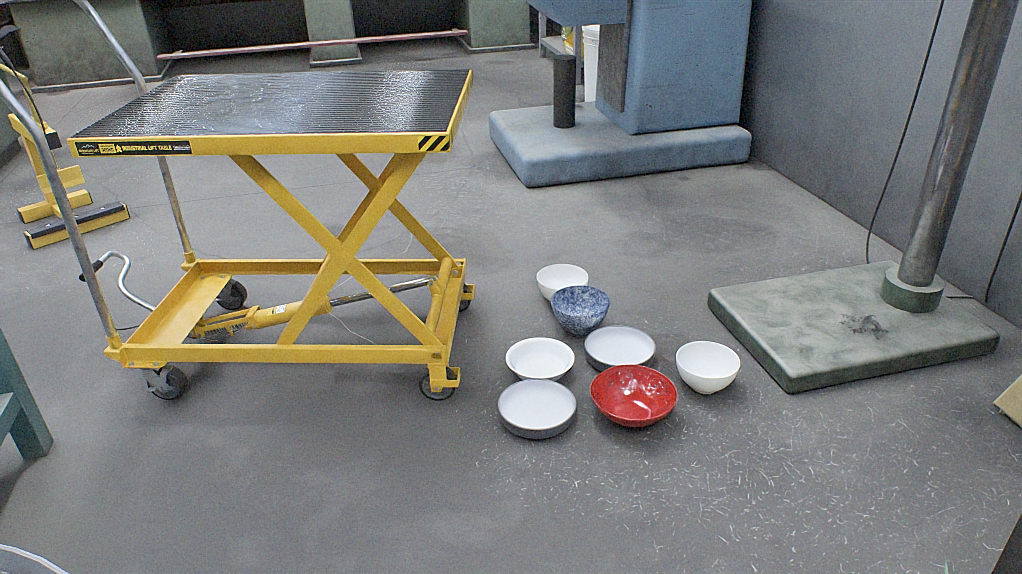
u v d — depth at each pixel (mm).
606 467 1429
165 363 1584
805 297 1847
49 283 2131
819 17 2371
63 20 3946
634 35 2593
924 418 1526
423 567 1234
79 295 2065
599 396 1562
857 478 1384
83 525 1327
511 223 2407
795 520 1301
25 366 1768
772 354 1645
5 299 2055
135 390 1676
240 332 1878
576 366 1718
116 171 2931
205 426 1561
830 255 2163
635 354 1740
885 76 2123
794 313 1784
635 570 1218
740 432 1505
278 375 1714
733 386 1637
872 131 2212
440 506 1352
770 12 2632
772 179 2684
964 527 1274
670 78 2659
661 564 1227
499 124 2937
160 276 2151
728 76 2713
